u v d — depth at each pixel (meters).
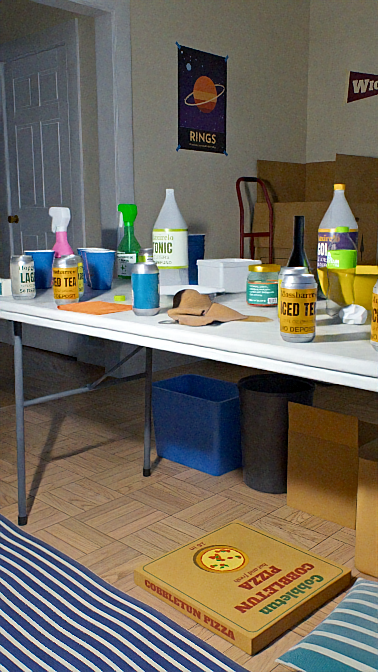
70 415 3.220
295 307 1.172
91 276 2.044
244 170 4.531
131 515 2.143
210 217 4.337
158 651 1.459
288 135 4.847
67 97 4.131
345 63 4.710
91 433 2.952
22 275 1.805
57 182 4.364
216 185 4.342
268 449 2.259
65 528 2.057
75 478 2.448
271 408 2.221
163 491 2.327
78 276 1.838
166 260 1.933
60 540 1.981
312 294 1.174
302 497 2.156
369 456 1.795
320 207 4.251
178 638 1.503
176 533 2.020
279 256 4.546
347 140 4.781
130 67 3.676
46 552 1.891
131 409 3.313
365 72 4.614
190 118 4.090
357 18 4.601
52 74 4.242
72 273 1.688
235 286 1.924
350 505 2.030
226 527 1.961
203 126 4.182
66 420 3.142
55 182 4.379
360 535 1.771
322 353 1.101
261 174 4.625
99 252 2.009
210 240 4.365
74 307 1.640
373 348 1.124
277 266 1.629
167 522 2.092
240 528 1.954
